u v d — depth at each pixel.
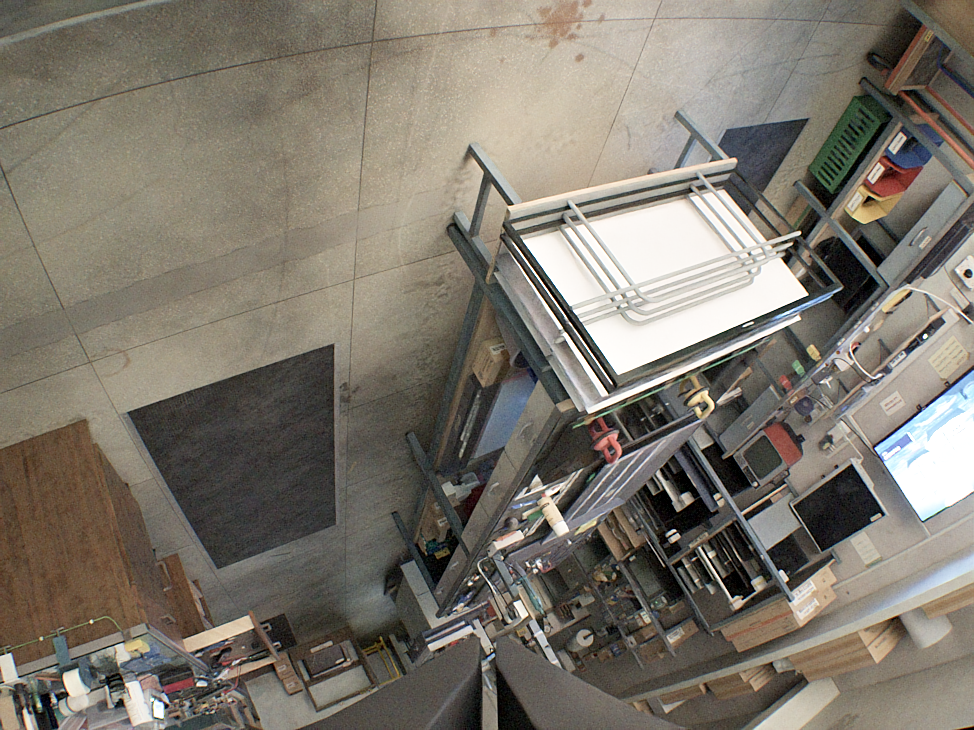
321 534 4.257
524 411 2.206
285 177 1.745
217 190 1.659
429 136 1.882
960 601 2.924
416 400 3.285
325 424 3.027
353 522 4.354
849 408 3.645
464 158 2.032
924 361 3.317
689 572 5.149
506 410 3.113
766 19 2.087
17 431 1.970
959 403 3.026
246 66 1.401
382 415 3.240
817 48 2.372
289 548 4.197
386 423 3.336
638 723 0.052
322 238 2.022
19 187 1.315
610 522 6.207
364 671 7.436
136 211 1.569
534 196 2.370
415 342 2.821
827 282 3.451
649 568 5.816
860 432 3.862
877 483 3.845
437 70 1.688
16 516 1.880
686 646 6.458
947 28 0.632
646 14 1.840
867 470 3.898
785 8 2.077
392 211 2.079
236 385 2.429
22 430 1.981
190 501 2.999
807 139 2.986
